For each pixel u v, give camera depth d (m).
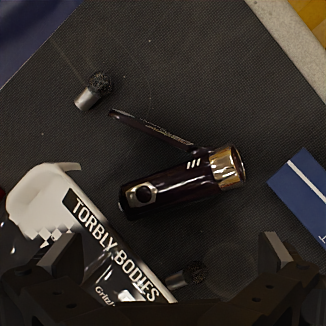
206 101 0.385
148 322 0.107
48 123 0.420
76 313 0.099
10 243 0.323
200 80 0.384
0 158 0.436
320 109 0.366
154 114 0.397
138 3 0.386
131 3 0.387
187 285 0.413
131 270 0.297
